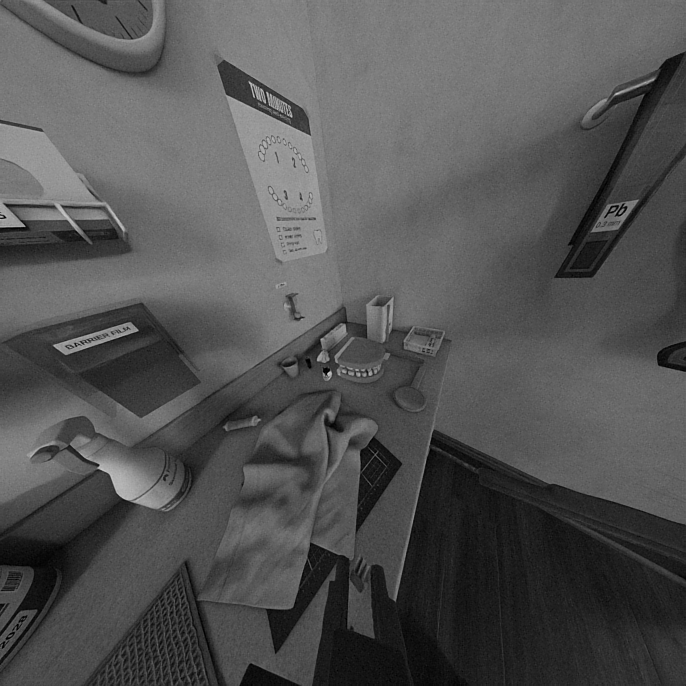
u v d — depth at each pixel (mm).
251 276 496
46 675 208
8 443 257
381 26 396
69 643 225
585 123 311
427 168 469
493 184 414
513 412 669
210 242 400
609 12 262
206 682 188
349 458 354
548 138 342
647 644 518
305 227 611
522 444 715
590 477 619
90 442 250
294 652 196
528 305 486
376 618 107
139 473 288
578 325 447
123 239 286
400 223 575
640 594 584
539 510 781
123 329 233
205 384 461
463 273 540
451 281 571
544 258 424
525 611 590
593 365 468
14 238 195
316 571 241
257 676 69
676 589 581
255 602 227
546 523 746
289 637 204
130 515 337
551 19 288
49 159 186
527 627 567
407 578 684
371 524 274
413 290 664
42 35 214
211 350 454
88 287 282
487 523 773
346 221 686
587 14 271
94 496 329
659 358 337
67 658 216
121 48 240
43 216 190
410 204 532
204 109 343
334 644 65
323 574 238
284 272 584
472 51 344
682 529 74
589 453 582
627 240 347
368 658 62
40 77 219
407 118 444
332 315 856
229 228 424
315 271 706
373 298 797
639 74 270
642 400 446
